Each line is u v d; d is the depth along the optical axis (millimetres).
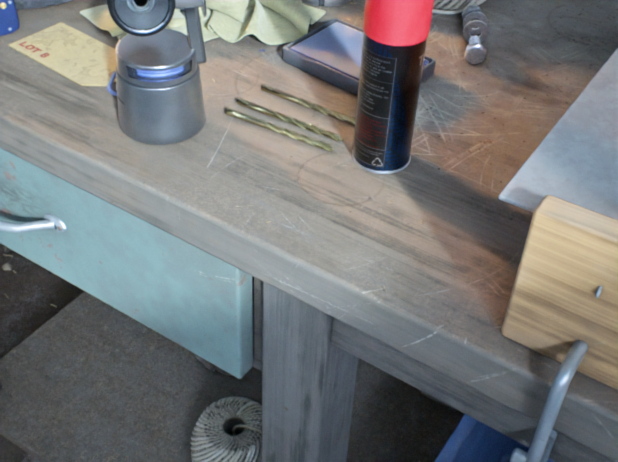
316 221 572
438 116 675
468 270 542
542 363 486
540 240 445
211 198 585
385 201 591
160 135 623
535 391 483
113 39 745
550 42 774
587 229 426
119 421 1184
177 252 639
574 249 436
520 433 564
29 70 700
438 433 1191
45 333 1300
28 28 753
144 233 650
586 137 516
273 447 751
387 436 1184
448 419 1210
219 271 622
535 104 694
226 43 748
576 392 471
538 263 454
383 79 564
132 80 601
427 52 751
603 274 434
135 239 662
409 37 543
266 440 752
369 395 1236
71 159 625
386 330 528
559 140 512
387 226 571
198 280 644
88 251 714
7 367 1248
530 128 667
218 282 630
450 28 787
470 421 918
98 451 1147
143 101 607
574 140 513
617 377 466
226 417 1079
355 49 723
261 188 596
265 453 765
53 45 730
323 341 625
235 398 1103
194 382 1241
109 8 566
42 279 1634
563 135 516
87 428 1174
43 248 756
